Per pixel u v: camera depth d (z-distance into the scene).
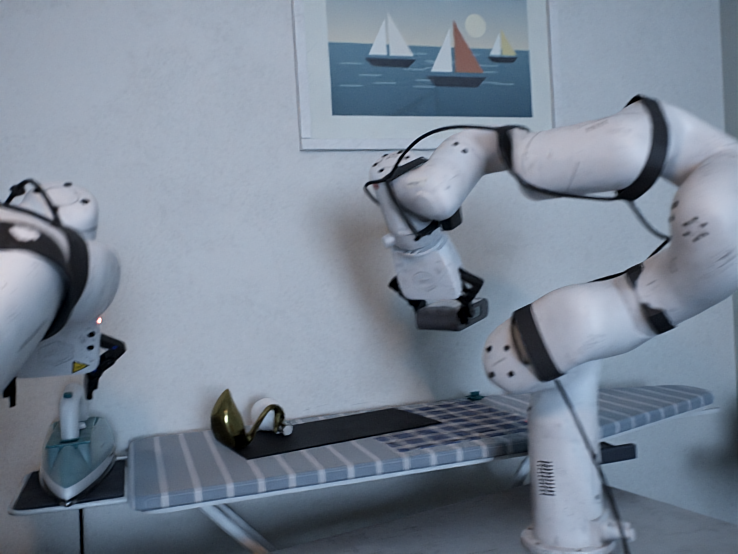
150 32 1.401
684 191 0.766
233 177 1.453
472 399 1.524
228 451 1.216
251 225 1.465
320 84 1.500
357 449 1.181
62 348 0.846
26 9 1.332
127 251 1.390
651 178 0.797
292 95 1.490
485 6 1.619
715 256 0.746
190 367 1.429
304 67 1.475
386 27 1.545
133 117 1.392
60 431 1.169
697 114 1.818
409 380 1.576
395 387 1.566
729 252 0.738
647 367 1.774
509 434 1.222
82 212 0.742
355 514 1.539
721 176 0.759
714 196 0.735
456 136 1.016
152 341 1.406
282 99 1.483
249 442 1.226
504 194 1.647
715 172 0.770
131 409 1.394
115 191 1.382
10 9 1.323
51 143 1.346
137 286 1.396
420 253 1.079
